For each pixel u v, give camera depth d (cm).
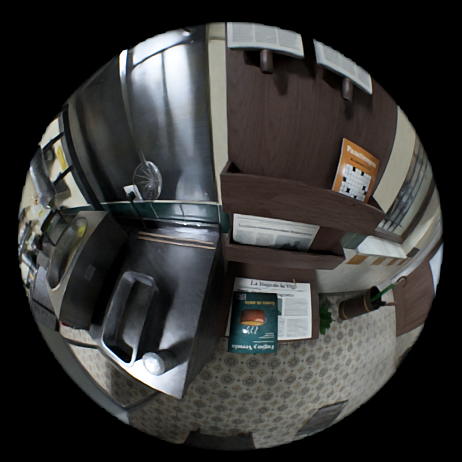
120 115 16.8
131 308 33.0
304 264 43.4
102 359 49.6
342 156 18.7
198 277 42.2
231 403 48.4
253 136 22.8
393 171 13.6
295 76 9.0
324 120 15.1
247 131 22.1
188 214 48.3
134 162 31.0
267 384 61.5
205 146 27.0
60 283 14.7
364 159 16.4
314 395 38.2
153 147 27.3
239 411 40.3
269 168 28.2
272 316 48.4
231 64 9.3
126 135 22.9
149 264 44.8
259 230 41.4
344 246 46.3
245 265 65.4
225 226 50.3
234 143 24.8
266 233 41.7
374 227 22.4
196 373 30.5
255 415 34.6
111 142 23.6
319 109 13.5
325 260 39.3
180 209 46.8
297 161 25.0
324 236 42.0
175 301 36.6
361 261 52.4
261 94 14.7
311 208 24.8
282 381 61.3
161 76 10.4
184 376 21.1
